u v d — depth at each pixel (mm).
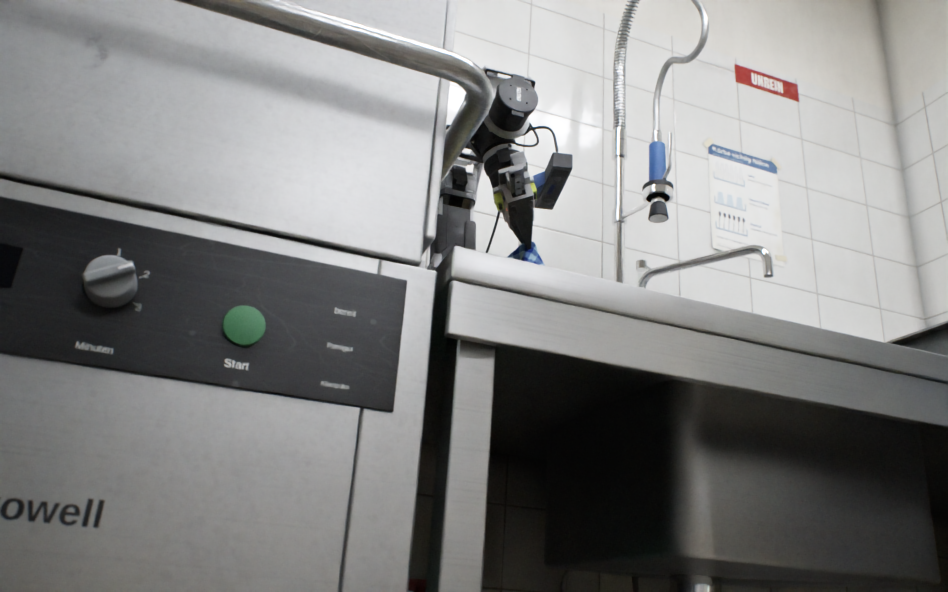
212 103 744
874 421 1060
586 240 1743
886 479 1035
